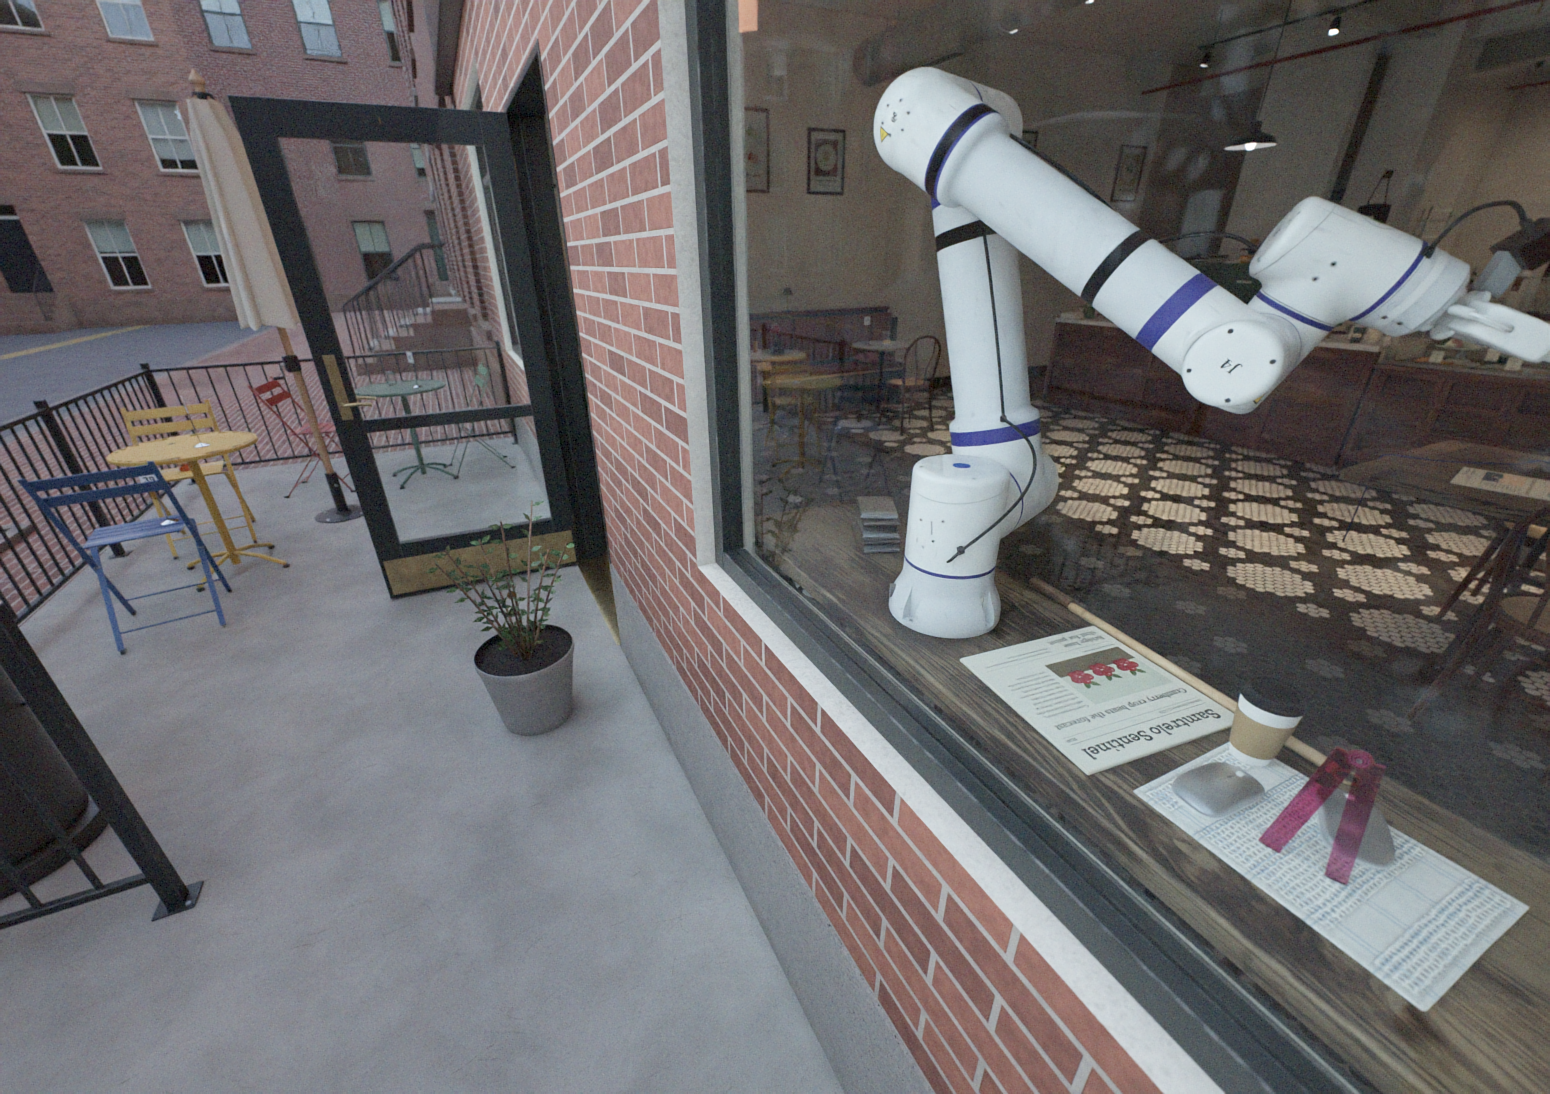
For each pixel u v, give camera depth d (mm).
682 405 1327
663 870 1753
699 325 1251
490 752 2184
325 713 2388
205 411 3797
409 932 1602
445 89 4603
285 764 2147
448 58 3902
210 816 1950
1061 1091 664
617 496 2168
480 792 2020
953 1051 855
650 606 2052
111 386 4014
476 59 3085
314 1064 1341
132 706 2444
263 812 1961
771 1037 1374
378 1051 1361
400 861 1792
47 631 2960
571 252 2016
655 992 1462
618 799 1985
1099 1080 609
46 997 1473
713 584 1392
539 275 2906
